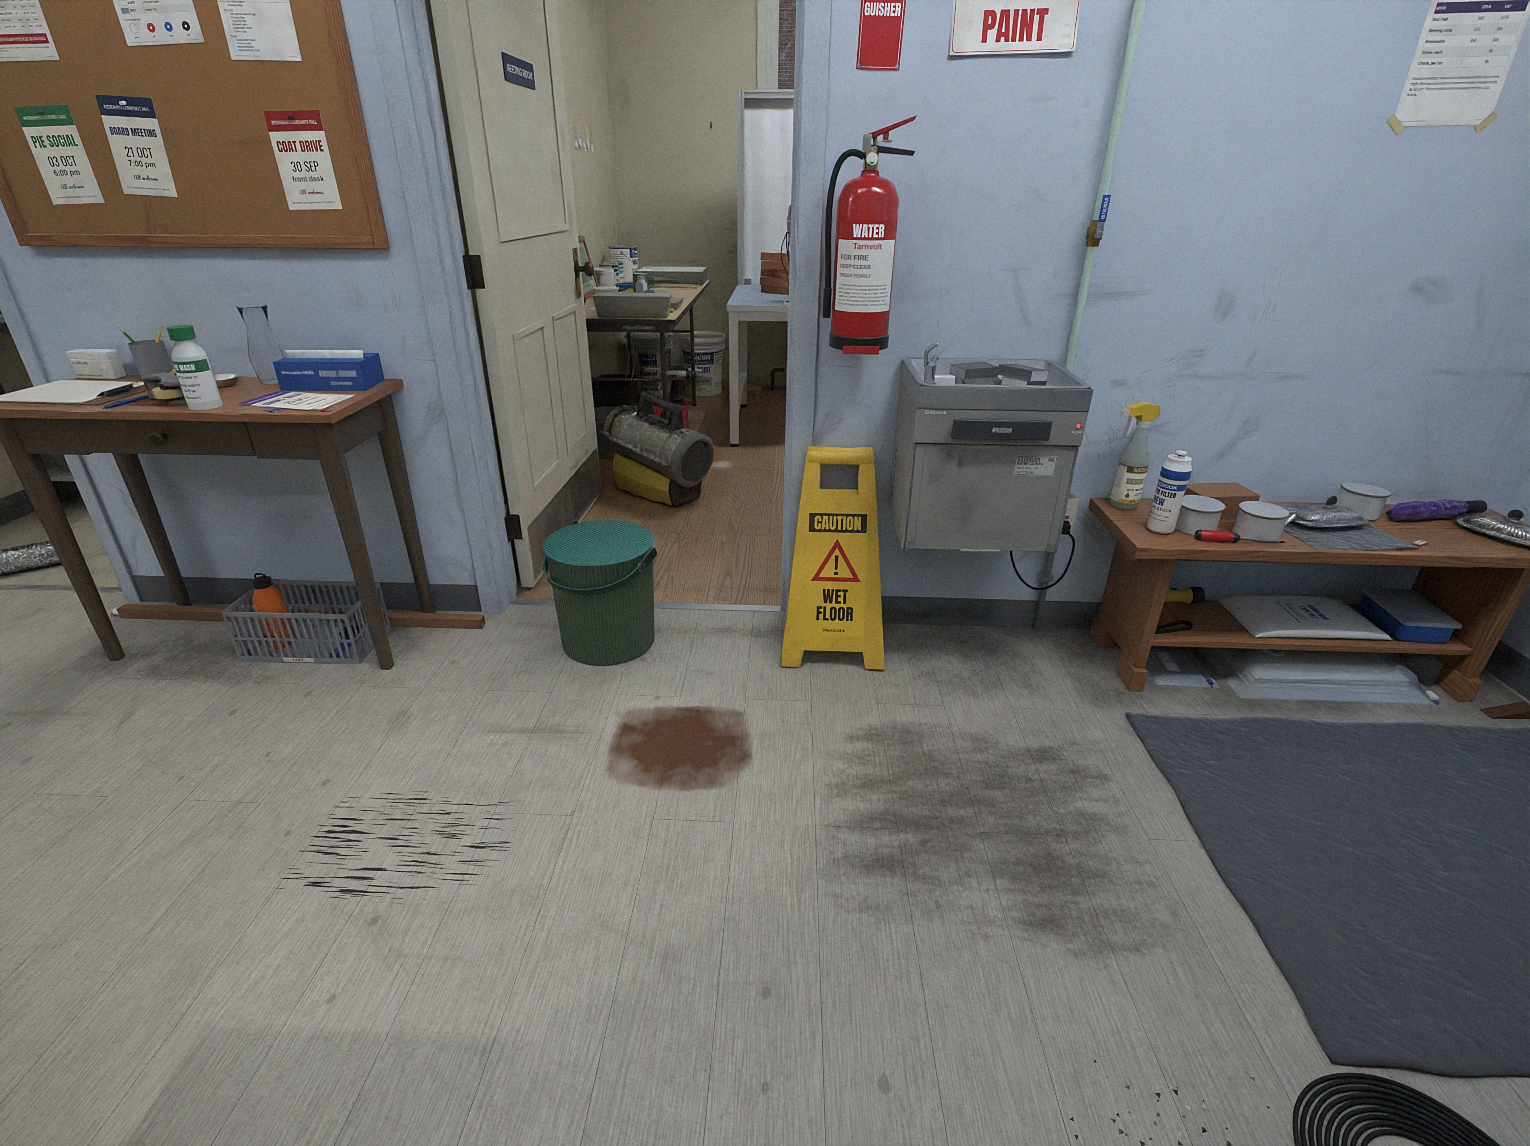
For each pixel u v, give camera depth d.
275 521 2.370
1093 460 2.147
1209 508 1.930
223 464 2.289
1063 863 1.569
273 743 1.895
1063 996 1.312
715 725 1.965
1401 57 1.686
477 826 1.653
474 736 1.922
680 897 1.491
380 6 1.727
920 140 1.807
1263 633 2.070
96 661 2.216
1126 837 1.633
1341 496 2.072
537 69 2.444
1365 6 1.648
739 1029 1.258
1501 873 1.544
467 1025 1.262
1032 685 2.128
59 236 1.986
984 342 2.013
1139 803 1.723
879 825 1.661
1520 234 1.834
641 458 3.267
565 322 2.820
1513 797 1.737
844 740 1.914
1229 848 1.594
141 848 1.595
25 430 1.894
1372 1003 1.296
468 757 1.852
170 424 1.865
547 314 2.629
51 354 2.157
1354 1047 1.226
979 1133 1.122
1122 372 2.031
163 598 2.520
